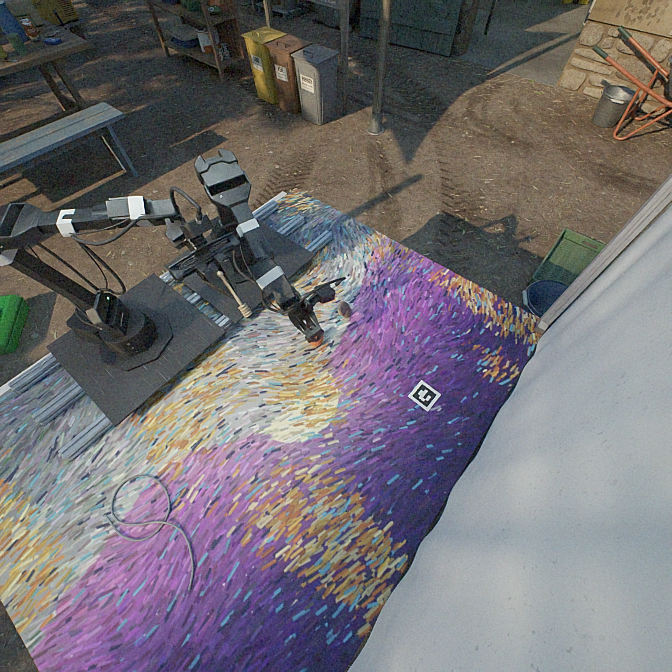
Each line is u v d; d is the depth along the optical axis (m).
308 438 0.890
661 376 0.317
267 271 0.792
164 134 3.164
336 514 0.796
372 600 0.711
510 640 0.274
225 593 0.719
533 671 0.231
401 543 0.765
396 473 0.844
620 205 2.598
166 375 0.949
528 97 3.522
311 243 1.233
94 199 2.659
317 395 0.954
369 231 1.310
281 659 0.663
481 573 0.392
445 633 0.381
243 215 0.782
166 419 0.919
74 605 0.709
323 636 0.681
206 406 0.938
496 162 2.905
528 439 0.553
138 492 0.823
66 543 0.767
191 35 3.808
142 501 0.813
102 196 2.678
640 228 0.725
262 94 3.456
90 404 0.942
